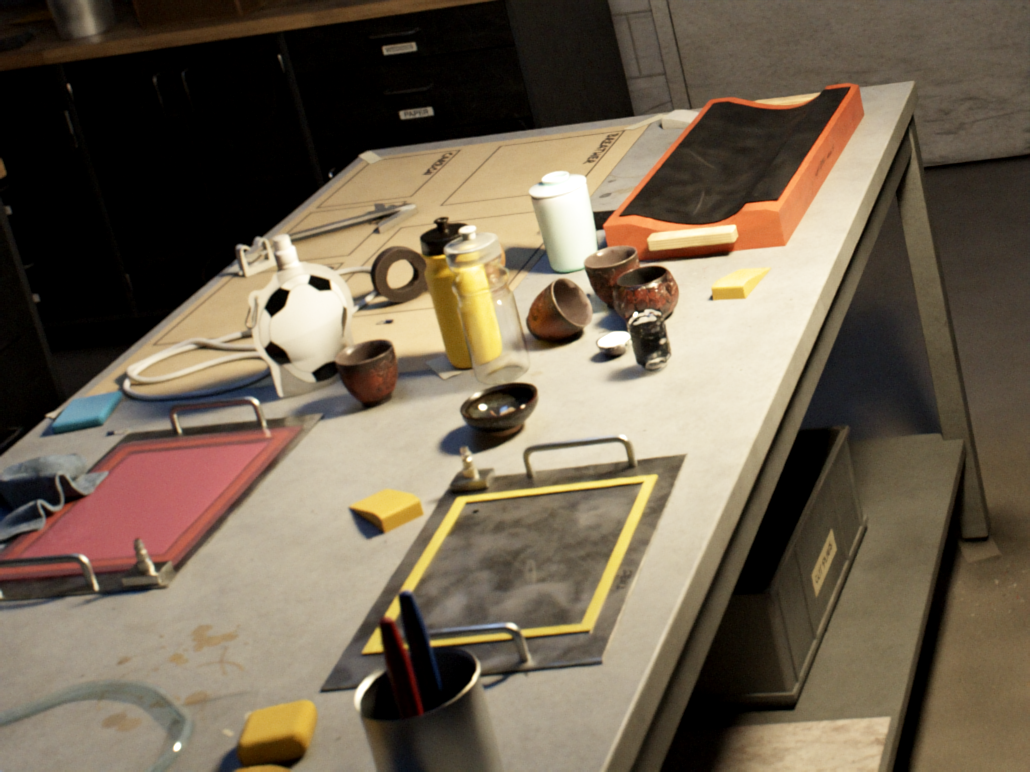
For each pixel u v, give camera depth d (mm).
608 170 3269
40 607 2114
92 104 5286
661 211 2856
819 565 3032
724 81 5766
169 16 5257
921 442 3593
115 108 5278
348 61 5128
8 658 2017
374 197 3365
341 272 2996
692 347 2479
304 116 5196
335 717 1795
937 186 5588
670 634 1842
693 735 2832
